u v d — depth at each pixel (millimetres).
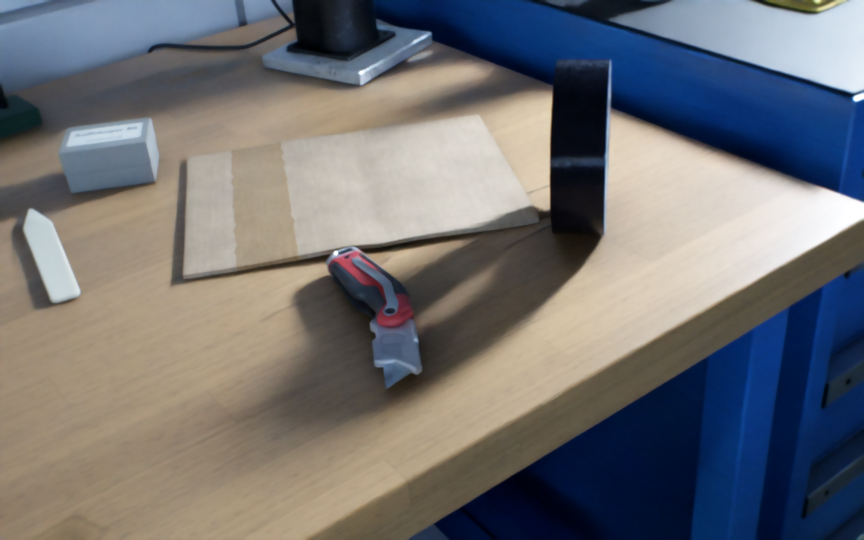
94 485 573
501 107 985
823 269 751
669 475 1221
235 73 1121
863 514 1279
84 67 1196
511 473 614
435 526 1378
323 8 1081
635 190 821
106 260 790
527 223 785
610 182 836
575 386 618
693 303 680
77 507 559
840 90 832
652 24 998
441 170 867
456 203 814
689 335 674
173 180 902
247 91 1072
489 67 1078
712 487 931
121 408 631
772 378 861
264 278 749
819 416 1095
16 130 1020
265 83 1088
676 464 1201
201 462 583
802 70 871
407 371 624
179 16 1241
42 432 617
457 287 719
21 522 553
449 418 599
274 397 629
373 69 1070
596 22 1026
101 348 688
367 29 1101
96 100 1084
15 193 904
